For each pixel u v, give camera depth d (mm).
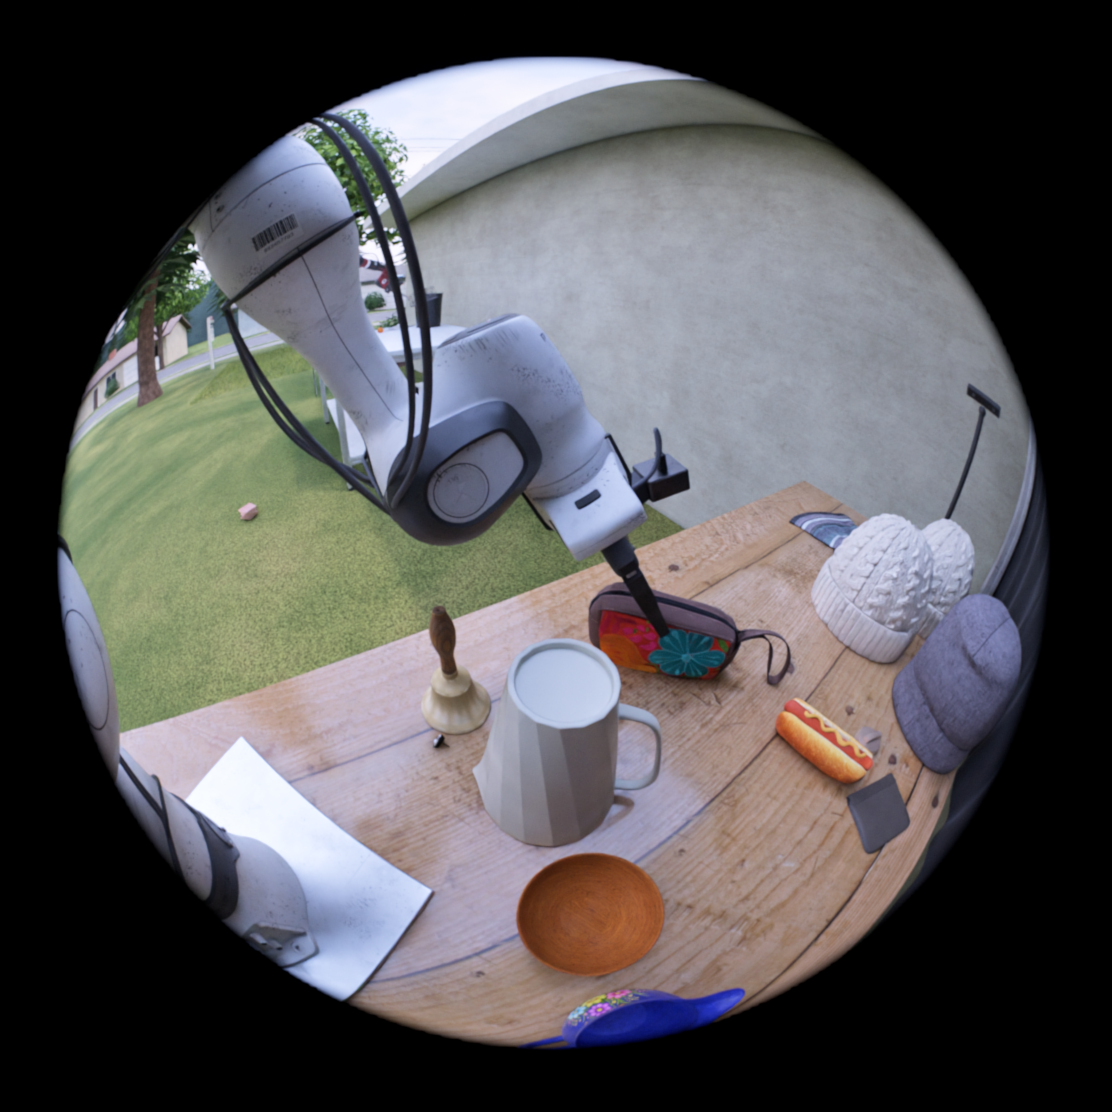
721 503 2075
